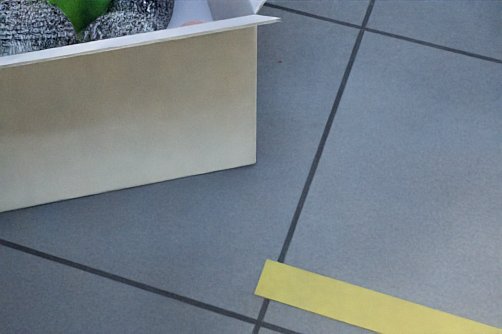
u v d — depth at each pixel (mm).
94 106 872
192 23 896
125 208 903
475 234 887
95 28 926
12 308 838
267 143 952
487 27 1053
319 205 906
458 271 863
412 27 1052
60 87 857
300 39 1040
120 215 898
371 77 1007
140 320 831
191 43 865
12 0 895
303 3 1075
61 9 922
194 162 919
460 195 914
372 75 1008
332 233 887
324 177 926
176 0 1071
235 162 929
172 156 911
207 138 911
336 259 870
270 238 883
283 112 977
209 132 908
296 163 937
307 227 891
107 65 857
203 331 825
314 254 873
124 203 906
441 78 1006
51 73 849
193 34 776
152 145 901
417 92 994
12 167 880
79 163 893
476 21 1059
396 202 909
